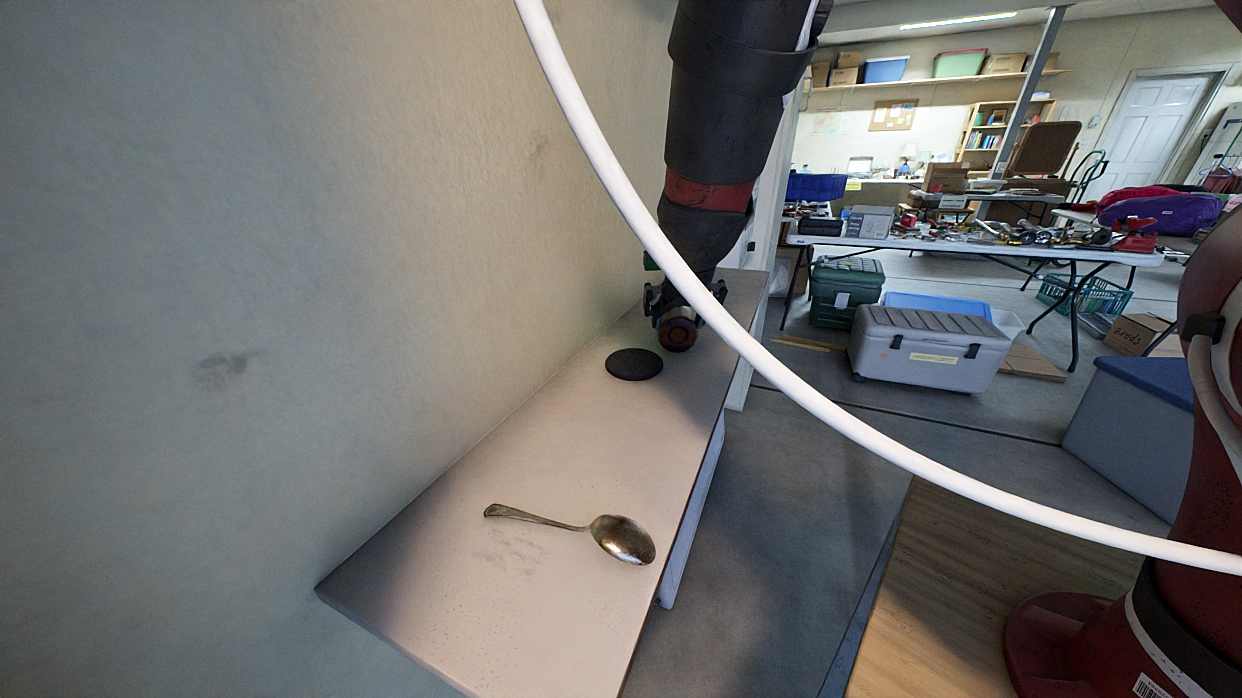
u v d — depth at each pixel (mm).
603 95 676
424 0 357
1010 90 6094
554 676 293
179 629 275
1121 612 277
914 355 2221
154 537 255
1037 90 5980
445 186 413
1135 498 1585
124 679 254
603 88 672
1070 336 2913
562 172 604
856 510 1576
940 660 320
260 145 269
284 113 278
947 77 6054
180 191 239
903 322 2279
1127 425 1606
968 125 6424
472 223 456
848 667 679
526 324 588
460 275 453
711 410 584
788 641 1166
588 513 424
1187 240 2346
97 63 204
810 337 2996
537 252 581
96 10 201
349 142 321
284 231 291
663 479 465
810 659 1124
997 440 1924
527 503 438
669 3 865
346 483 370
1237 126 5143
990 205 5005
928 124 6633
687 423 558
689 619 1226
